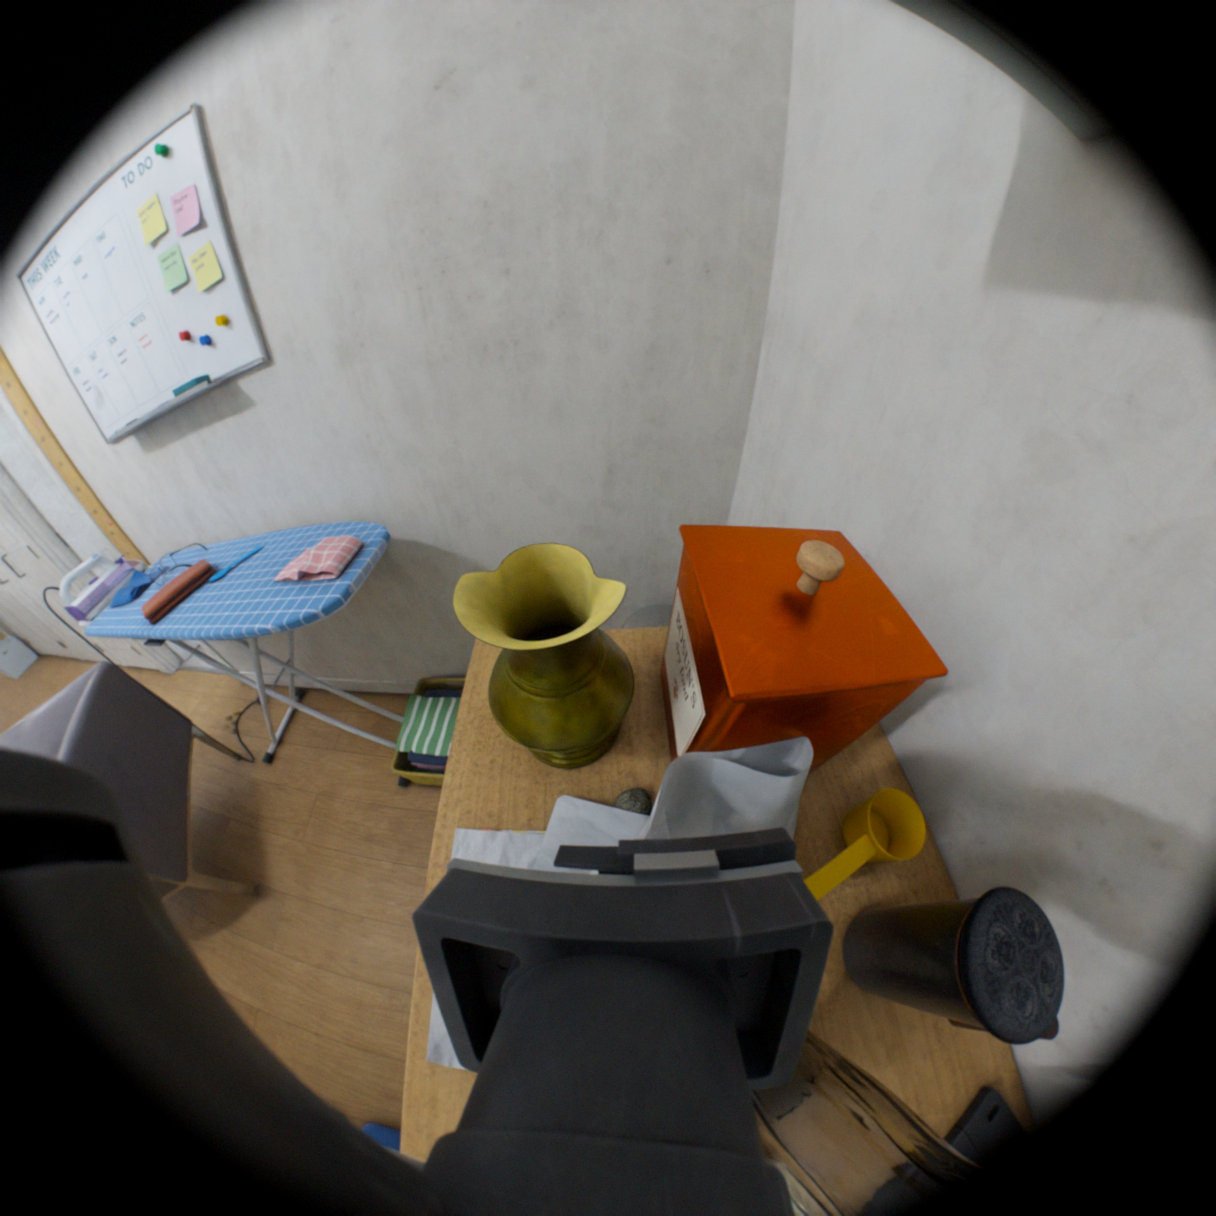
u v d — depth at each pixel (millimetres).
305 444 563
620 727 334
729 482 719
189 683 1192
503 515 749
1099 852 74
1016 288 109
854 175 194
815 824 245
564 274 425
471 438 616
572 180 318
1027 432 138
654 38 161
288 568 519
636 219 365
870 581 204
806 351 392
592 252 402
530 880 70
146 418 366
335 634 1012
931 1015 104
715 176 311
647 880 69
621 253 404
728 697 148
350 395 515
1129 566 83
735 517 744
